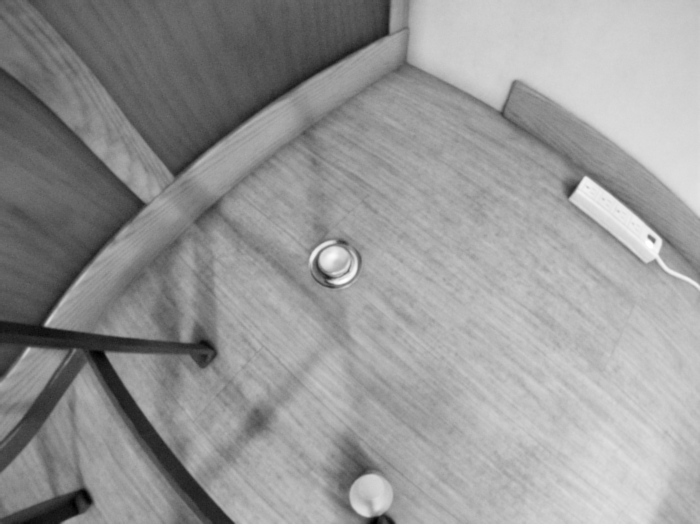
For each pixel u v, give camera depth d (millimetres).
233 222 478
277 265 454
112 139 281
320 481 361
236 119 421
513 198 499
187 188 423
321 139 535
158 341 303
